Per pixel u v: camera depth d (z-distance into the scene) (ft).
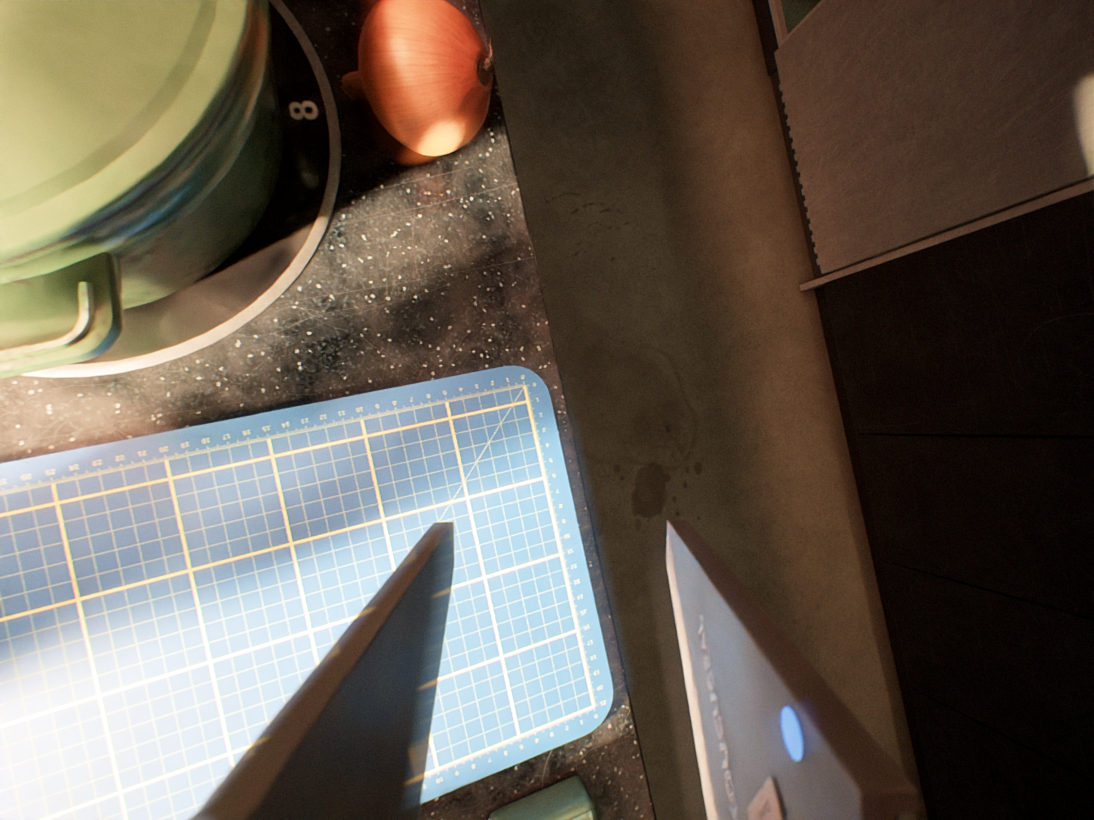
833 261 4.411
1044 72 2.855
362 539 0.986
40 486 0.856
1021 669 3.623
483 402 1.064
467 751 1.016
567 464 1.116
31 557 0.848
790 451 4.777
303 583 0.954
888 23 3.585
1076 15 2.688
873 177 3.918
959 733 4.188
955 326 3.570
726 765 0.237
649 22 4.629
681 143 4.648
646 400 4.411
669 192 4.586
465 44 0.873
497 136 1.115
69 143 0.536
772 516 4.685
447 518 1.031
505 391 1.077
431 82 0.860
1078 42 2.701
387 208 1.043
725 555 4.532
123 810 0.862
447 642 1.018
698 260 4.627
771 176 4.895
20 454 0.860
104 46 0.539
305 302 0.992
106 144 0.550
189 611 0.903
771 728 0.188
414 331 1.044
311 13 1.025
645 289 4.468
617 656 1.122
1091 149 2.738
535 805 1.011
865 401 4.388
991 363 3.403
